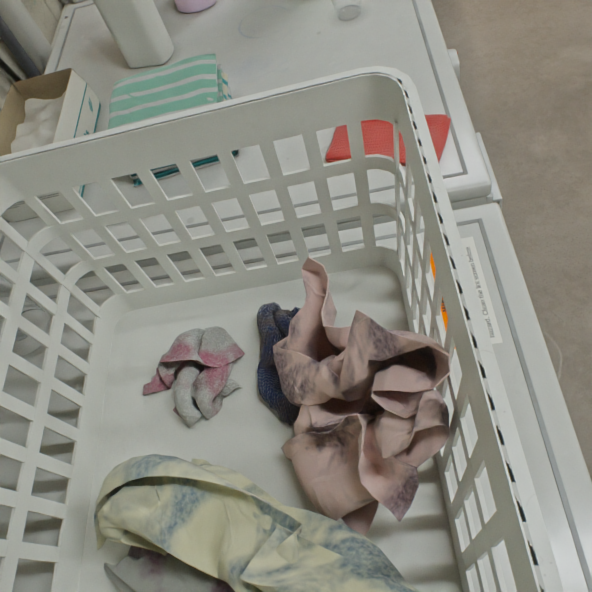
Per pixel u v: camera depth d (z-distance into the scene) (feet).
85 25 3.435
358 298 1.898
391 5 2.785
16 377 2.088
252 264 2.109
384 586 1.153
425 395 1.136
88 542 1.667
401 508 1.200
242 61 2.833
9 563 1.396
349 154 2.256
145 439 1.805
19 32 3.616
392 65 2.536
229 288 2.027
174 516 1.328
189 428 1.788
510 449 0.831
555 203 5.722
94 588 1.591
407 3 2.762
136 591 1.456
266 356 1.798
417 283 1.527
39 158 1.534
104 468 1.784
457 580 1.390
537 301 5.195
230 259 1.904
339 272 1.974
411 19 2.685
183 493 1.361
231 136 1.503
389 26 2.697
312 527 1.345
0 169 1.559
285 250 2.107
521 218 5.723
